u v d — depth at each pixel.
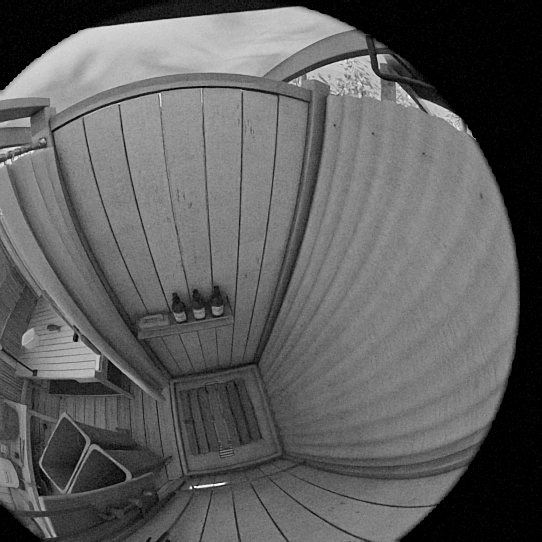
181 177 0.481
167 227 0.598
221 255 0.740
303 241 0.689
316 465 0.610
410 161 0.159
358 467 0.354
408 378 0.260
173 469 1.107
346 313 0.522
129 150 0.374
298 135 0.413
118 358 0.689
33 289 1.651
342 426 0.510
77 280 0.447
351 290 0.475
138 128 0.332
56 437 0.574
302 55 0.216
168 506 0.461
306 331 0.781
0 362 0.880
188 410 1.429
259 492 0.540
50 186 0.278
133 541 0.133
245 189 0.550
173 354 1.294
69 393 1.279
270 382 1.390
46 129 0.192
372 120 0.190
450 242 0.135
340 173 0.390
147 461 0.839
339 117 0.285
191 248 0.686
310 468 0.642
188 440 1.249
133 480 0.426
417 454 0.145
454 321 0.148
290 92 0.286
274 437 1.240
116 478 0.746
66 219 0.395
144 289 0.784
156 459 0.983
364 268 0.407
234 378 1.661
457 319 0.139
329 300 0.598
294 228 0.679
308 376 0.802
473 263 0.084
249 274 0.853
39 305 1.396
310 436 0.784
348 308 0.507
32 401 1.265
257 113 0.354
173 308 0.807
